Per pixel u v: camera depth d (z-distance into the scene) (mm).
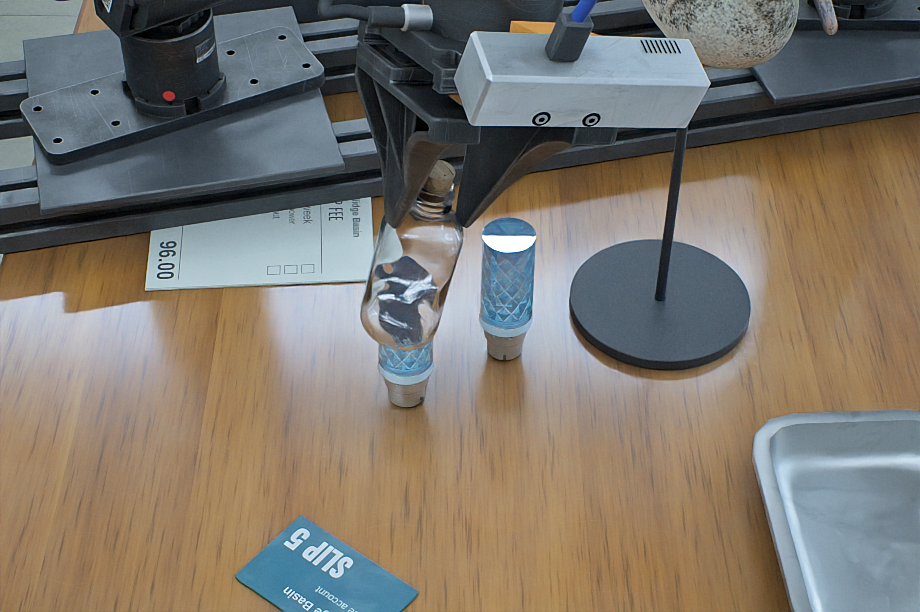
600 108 572
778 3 755
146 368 958
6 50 2821
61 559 852
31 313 993
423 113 613
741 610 833
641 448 916
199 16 1035
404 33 643
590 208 1076
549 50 557
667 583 845
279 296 1007
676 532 871
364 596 834
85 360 963
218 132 1056
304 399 941
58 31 2868
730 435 924
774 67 1120
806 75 1113
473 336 982
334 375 956
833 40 1146
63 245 1041
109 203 1006
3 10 2916
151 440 916
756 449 876
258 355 968
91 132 1038
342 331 984
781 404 943
